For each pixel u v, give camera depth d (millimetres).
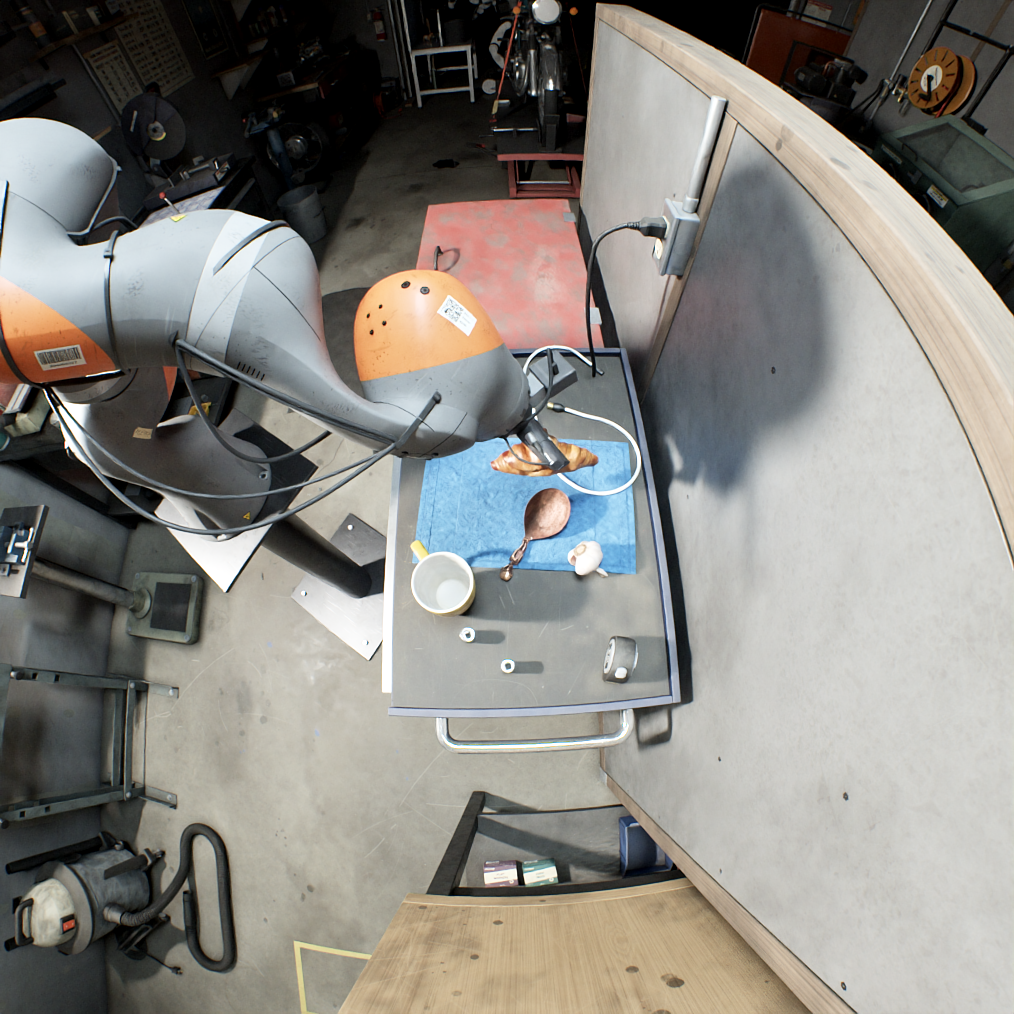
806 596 357
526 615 691
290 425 1988
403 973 347
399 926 461
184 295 223
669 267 575
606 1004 287
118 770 1228
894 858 185
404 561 730
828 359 304
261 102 2353
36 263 156
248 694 1496
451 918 497
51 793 1010
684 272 582
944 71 965
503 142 2296
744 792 428
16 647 1026
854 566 288
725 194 416
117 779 1207
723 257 460
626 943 403
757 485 453
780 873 315
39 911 645
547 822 1078
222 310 242
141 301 208
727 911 393
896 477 239
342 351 2156
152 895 1089
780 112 282
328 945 1083
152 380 484
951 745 167
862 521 279
